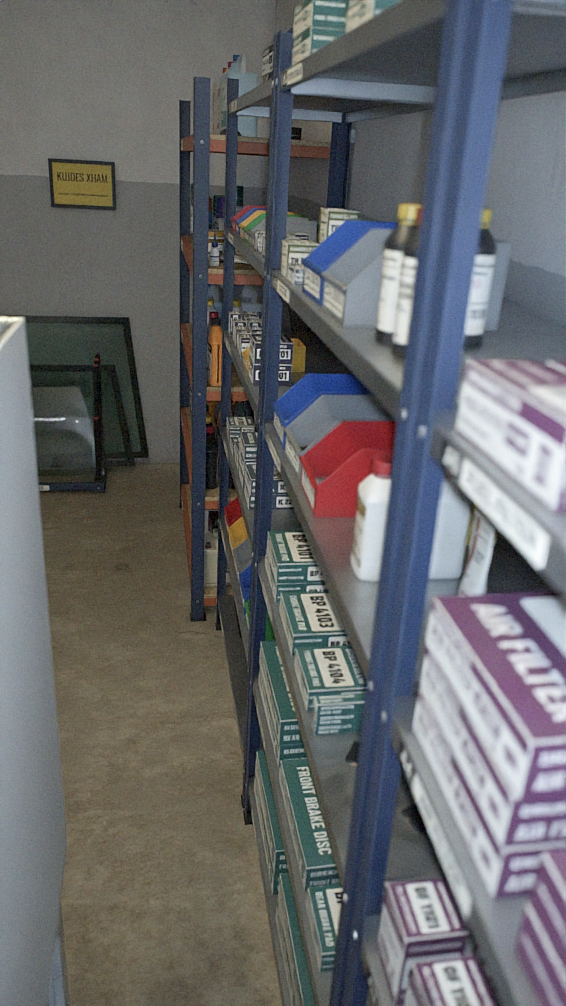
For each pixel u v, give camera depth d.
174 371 4.626
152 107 4.040
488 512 0.602
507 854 0.624
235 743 2.561
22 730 0.889
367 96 1.545
